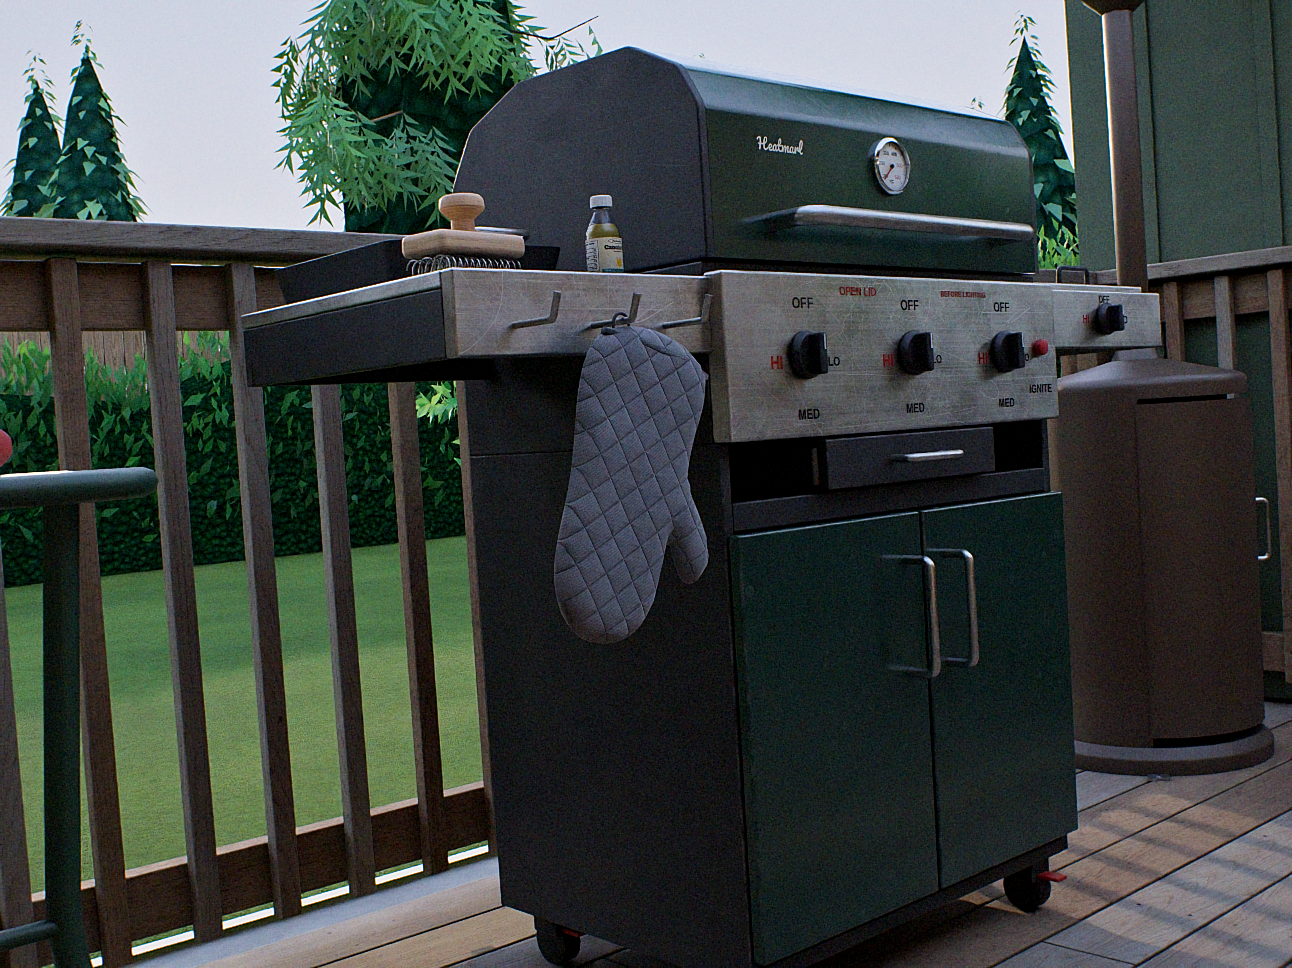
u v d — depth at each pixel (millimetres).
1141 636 2719
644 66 1621
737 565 1573
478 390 1907
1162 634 2702
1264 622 3279
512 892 1936
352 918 2274
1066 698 2006
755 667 1584
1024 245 1985
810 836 1641
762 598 1592
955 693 1831
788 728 1618
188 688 1924
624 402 1409
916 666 1777
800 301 1641
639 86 1630
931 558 1800
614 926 1777
